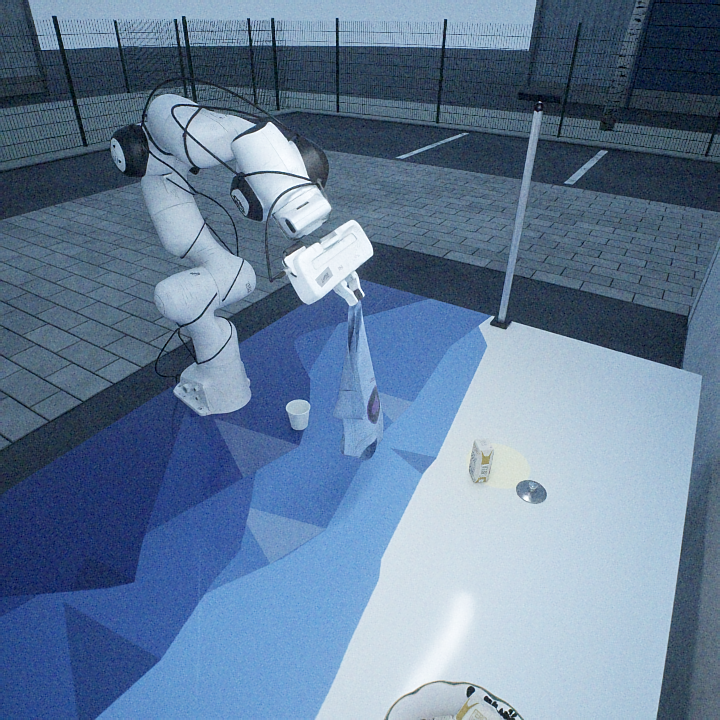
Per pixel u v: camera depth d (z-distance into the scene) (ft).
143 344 10.837
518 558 3.302
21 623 2.874
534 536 3.446
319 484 3.817
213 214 18.157
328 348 5.401
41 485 3.752
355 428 3.158
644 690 2.623
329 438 4.240
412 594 3.084
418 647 2.816
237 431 4.294
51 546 3.314
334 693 2.610
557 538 3.434
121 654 2.749
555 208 19.357
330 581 3.150
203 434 4.256
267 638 2.846
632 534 3.462
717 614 3.514
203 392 4.413
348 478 3.871
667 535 3.455
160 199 3.792
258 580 3.147
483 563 3.269
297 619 2.942
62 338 11.000
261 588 3.103
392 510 3.622
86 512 3.555
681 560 5.053
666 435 4.315
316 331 5.692
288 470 3.931
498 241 16.265
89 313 11.953
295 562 3.259
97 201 19.412
